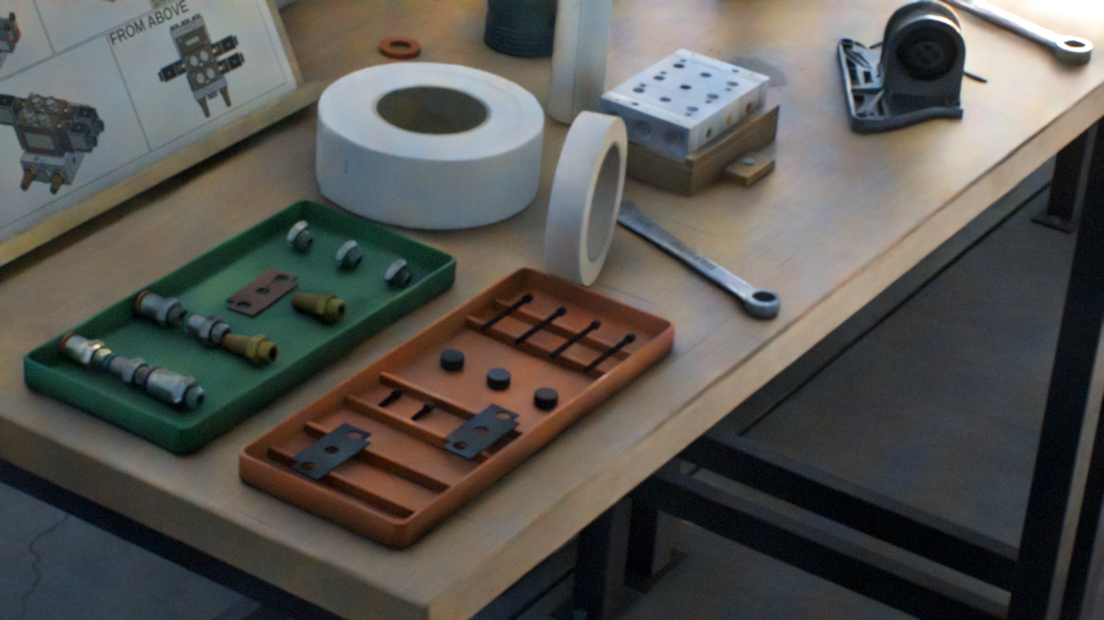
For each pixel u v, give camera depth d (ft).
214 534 5.468
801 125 7.095
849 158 6.954
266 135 6.829
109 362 5.779
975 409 11.642
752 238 6.557
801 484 9.901
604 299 6.137
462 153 6.428
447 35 7.405
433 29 7.431
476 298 6.093
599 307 6.153
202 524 5.476
